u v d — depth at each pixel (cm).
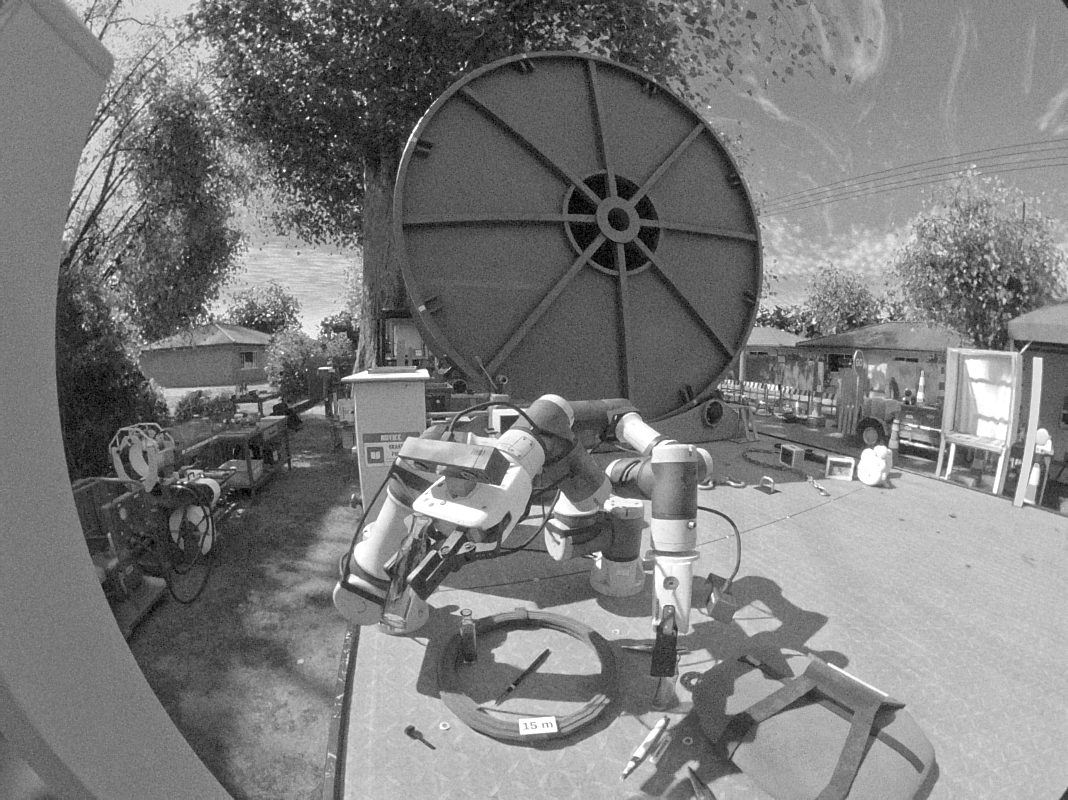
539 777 34.3
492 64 163.7
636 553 78.2
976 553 55.5
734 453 192.5
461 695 47.0
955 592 46.5
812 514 107.0
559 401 52.6
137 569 154.5
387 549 51.7
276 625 170.4
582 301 199.2
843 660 43.9
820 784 19.3
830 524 97.5
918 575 58.8
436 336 175.8
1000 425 205.5
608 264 263.3
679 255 211.9
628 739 39.7
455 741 40.1
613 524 75.6
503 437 46.6
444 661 54.5
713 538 100.3
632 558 77.9
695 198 211.3
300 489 392.1
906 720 20.5
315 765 90.2
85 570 5.4
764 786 24.8
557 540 72.3
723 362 228.7
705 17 355.9
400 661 56.0
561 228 191.8
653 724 41.8
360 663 54.1
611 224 246.6
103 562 131.3
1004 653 22.3
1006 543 51.5
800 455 156.0
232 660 133.5
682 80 626.7
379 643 60.1
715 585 43.7
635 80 192.2
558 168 182.3
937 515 84.1
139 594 144.8
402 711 44.8
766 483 142.2
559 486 51.9
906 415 444.3
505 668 56.1
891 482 123.0
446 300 181.5
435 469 38.0
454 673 51.9
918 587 54.6
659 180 203.5
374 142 892.0
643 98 195.0
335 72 723.5
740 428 224.4
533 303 192.6
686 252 213.1
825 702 29.2
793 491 129.9
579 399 205.0
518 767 36.0
